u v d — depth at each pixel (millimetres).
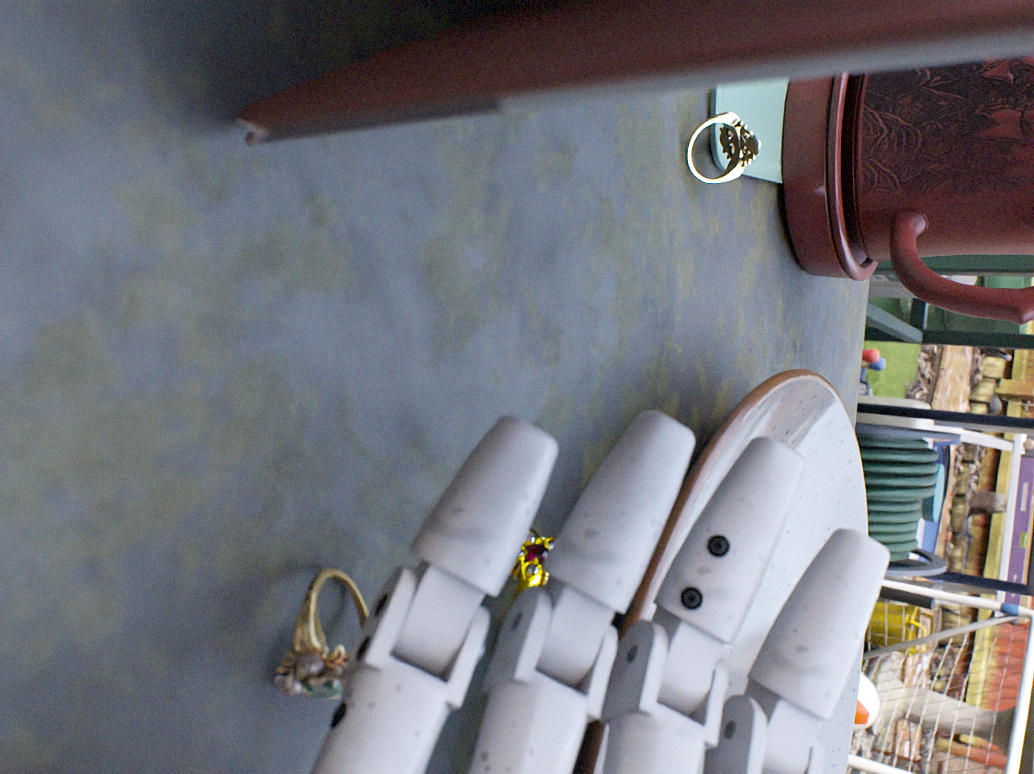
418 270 158
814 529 344
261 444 132
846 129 309
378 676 106
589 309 212
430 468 167
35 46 99
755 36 72
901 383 3563
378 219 149
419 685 107
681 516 195
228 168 122
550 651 119
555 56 89
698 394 275
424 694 106
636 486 124
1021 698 2389
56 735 109
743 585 129
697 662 128
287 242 133
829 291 393
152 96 112
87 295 107
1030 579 1260
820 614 131
